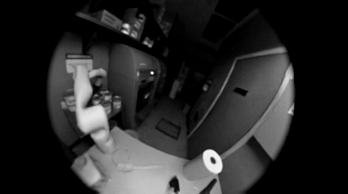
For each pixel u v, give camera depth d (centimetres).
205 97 164.4
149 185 20.5
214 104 113.8
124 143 36.4
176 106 289.1
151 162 32.4
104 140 21.3
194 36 211.1
